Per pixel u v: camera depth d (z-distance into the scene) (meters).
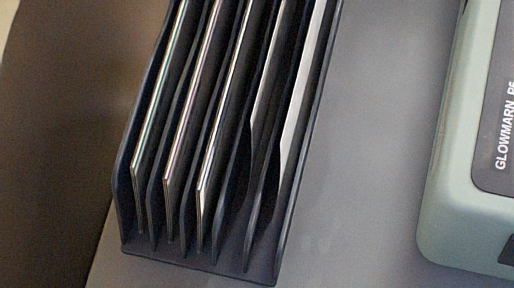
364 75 0.804
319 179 0.770
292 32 0.811
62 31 0.885
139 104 0.683
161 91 0.694
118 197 0.682
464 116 0.693
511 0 0.727
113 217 0.755
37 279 0.982
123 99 1.172
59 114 0.932
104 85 1.072
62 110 0.939
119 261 0.742
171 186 0.681
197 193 0.668
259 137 0.727
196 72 0.687
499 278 0.747
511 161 0.681
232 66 0.690
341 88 0.799
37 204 0.925
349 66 0.806
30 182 0.890
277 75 0.772
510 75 0.705
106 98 1.093
